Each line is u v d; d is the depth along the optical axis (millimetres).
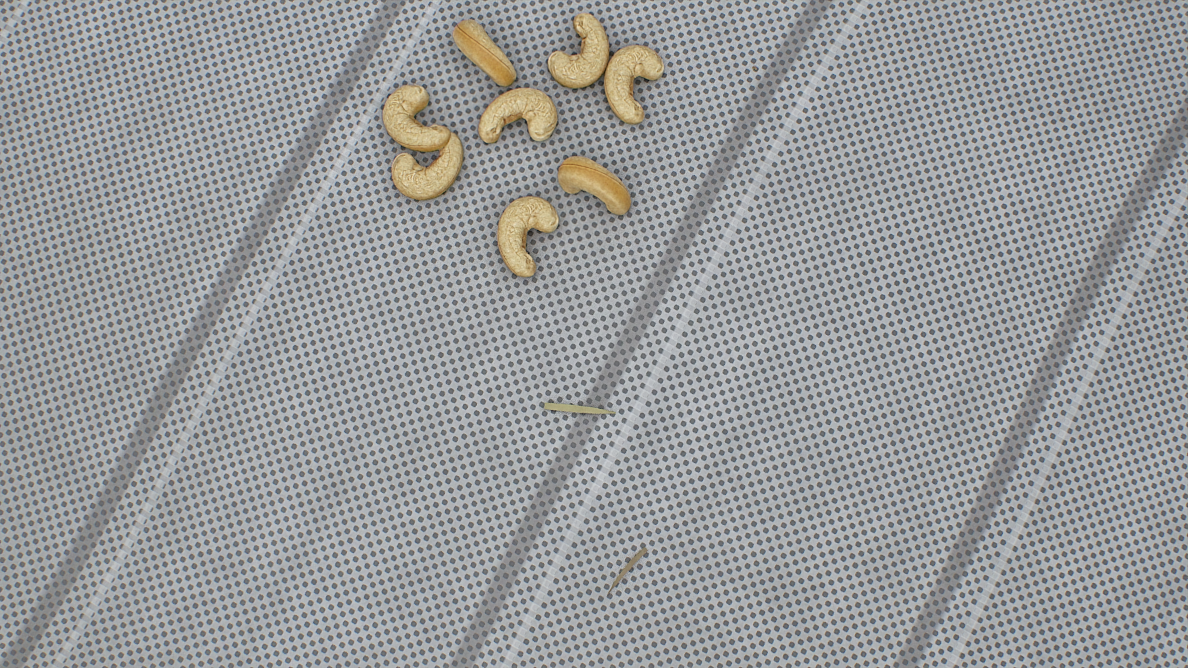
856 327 931
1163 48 956
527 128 944
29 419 918
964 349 930
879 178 943
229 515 913
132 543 910
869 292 934
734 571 912
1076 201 943
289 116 943
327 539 911
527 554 912
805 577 912
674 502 917
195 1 952
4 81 944
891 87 951
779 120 947
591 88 948
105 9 951
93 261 931
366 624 905
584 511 915
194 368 923
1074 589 913
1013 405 926
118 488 914
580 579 910
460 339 928
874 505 918
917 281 935
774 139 945
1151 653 909
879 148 946
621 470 919
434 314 929
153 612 905
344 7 952
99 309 927
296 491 915
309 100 945
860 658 906
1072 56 955
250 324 927
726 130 946
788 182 942
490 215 937
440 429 921
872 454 922
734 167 943
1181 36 957
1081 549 916
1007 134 948
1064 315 934
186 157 939
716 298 933
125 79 945
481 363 926
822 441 922
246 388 922
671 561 912
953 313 933
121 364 923
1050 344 931
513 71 939
